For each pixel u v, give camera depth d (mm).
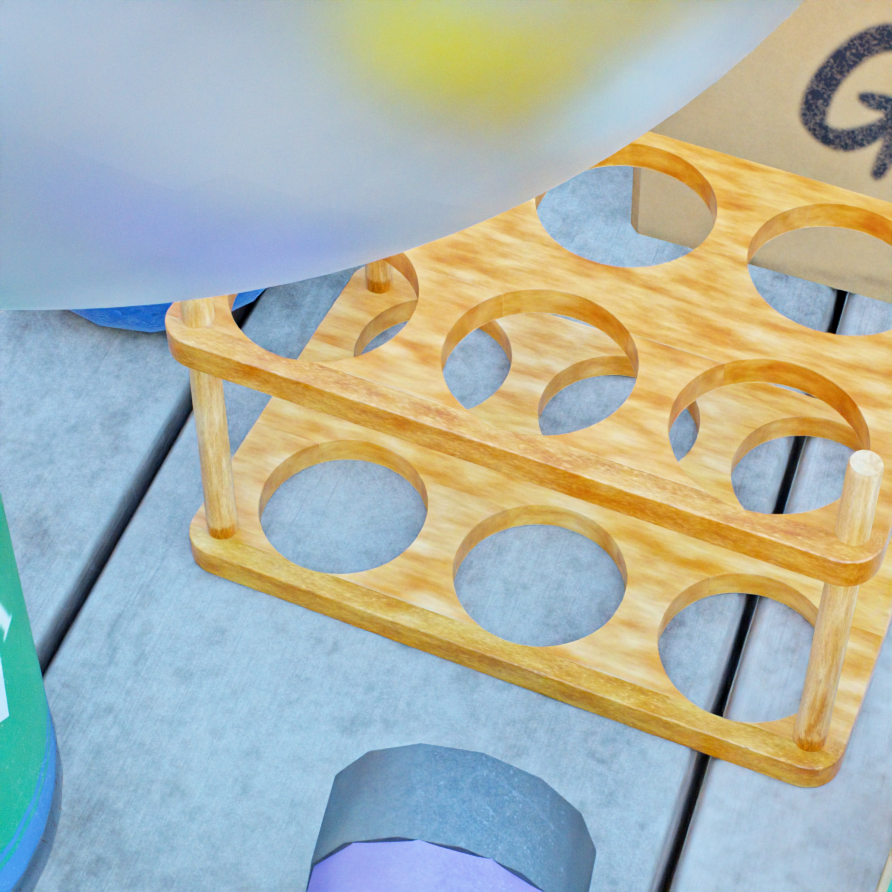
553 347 514
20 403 508
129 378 514
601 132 77
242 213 69
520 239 445
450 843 366
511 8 63
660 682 447
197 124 62
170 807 432
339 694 452
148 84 59
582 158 80
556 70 68
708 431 496
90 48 57
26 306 79
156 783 436
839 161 512
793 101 504
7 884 407
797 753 435
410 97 65
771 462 499
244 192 67
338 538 481
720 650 463
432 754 377
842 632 409
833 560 388
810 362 422
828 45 490
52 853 424
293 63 60
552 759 442
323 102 63
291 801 434
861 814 434
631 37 69
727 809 434
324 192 69
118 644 460
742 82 506
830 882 423
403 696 452
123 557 476
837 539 391
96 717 447
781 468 501
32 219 66
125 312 510
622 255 546
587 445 406
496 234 446
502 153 73
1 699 67
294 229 72
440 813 369
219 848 426
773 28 83
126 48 57
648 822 432
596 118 75
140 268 73
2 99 58
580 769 440
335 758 441
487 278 437
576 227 553
